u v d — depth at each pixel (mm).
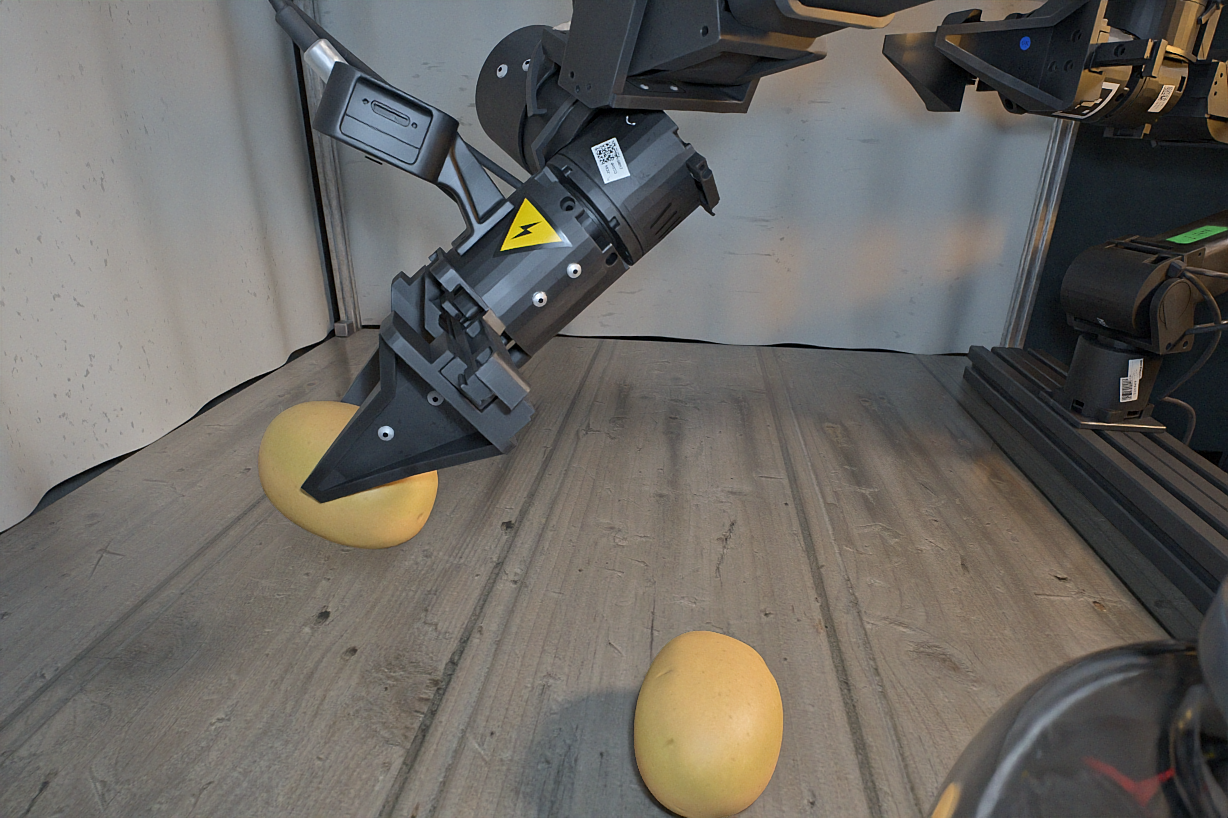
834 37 691
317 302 816
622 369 738
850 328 809
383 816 254
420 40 735
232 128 634
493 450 233
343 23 745
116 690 307
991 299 777
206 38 590
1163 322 453
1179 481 429
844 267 781
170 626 349
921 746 286
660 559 414
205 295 628
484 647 341
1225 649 53
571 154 257
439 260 247
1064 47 339
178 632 345
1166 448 483
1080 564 409
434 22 728
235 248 658
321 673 322
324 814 254
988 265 764
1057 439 539
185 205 594
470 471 517
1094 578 396
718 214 773
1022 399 588
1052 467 531
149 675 317
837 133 727
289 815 253
